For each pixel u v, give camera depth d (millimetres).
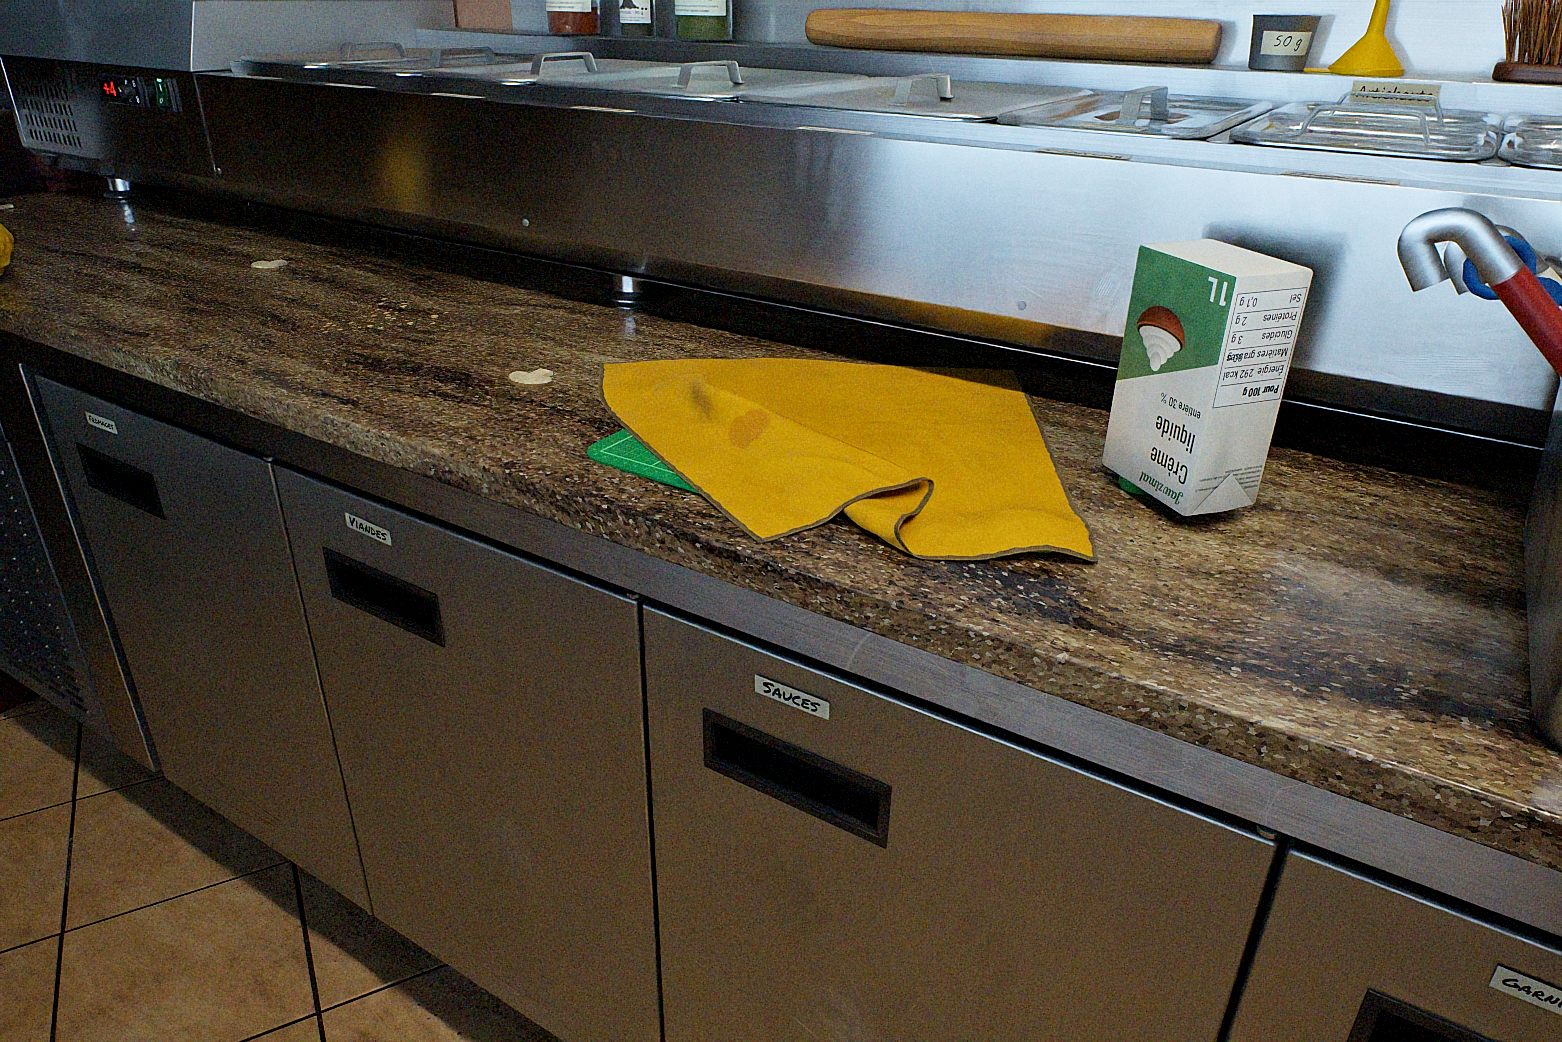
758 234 1002
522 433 853
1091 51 1160
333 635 1077
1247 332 655
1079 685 582
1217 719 544
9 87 1654
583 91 1096
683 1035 1002
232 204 1692
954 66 1212
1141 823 624
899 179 904
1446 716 536
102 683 1509
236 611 1178
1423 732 524
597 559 810
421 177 1224
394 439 846
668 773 858
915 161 890
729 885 871
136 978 1414
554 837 993
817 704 733
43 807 1702
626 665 834
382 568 976
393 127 1218
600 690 865
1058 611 621
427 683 1012
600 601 821
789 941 856
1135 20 1130
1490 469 818
